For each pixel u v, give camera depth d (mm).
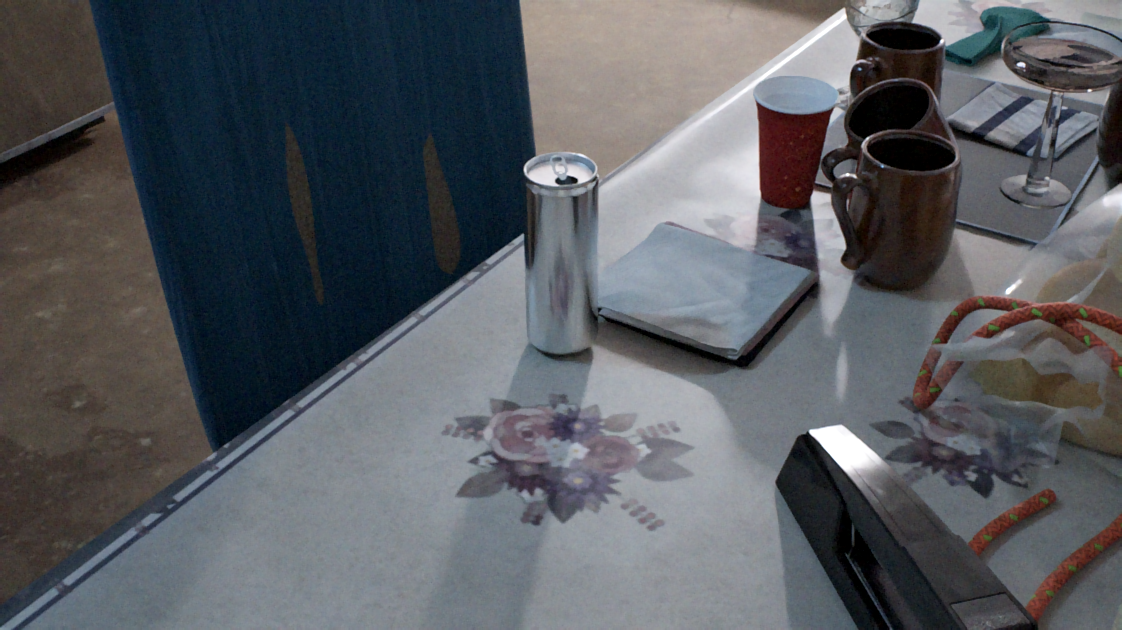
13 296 2565
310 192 1316
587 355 1020
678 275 1094
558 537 849
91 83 3065
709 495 882
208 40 1172
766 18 3789
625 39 3660
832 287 1100
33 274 2634
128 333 2453
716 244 1130
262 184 1269
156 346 2416
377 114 1328
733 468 905
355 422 944
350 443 927
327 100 1287
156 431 2205
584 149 3083
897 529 746
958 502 873
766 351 1022
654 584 813
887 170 1029
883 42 1292
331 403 955
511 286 1091
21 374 2345
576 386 986
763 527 855
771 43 3628
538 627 784
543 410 962
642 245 1146
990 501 874
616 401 970
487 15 1395
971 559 714
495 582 816
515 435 938
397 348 1011
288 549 841
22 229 2789
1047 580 798
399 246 1409
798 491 858
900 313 1066
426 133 1402
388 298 1424
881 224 1051
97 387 2310
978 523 856
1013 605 680
